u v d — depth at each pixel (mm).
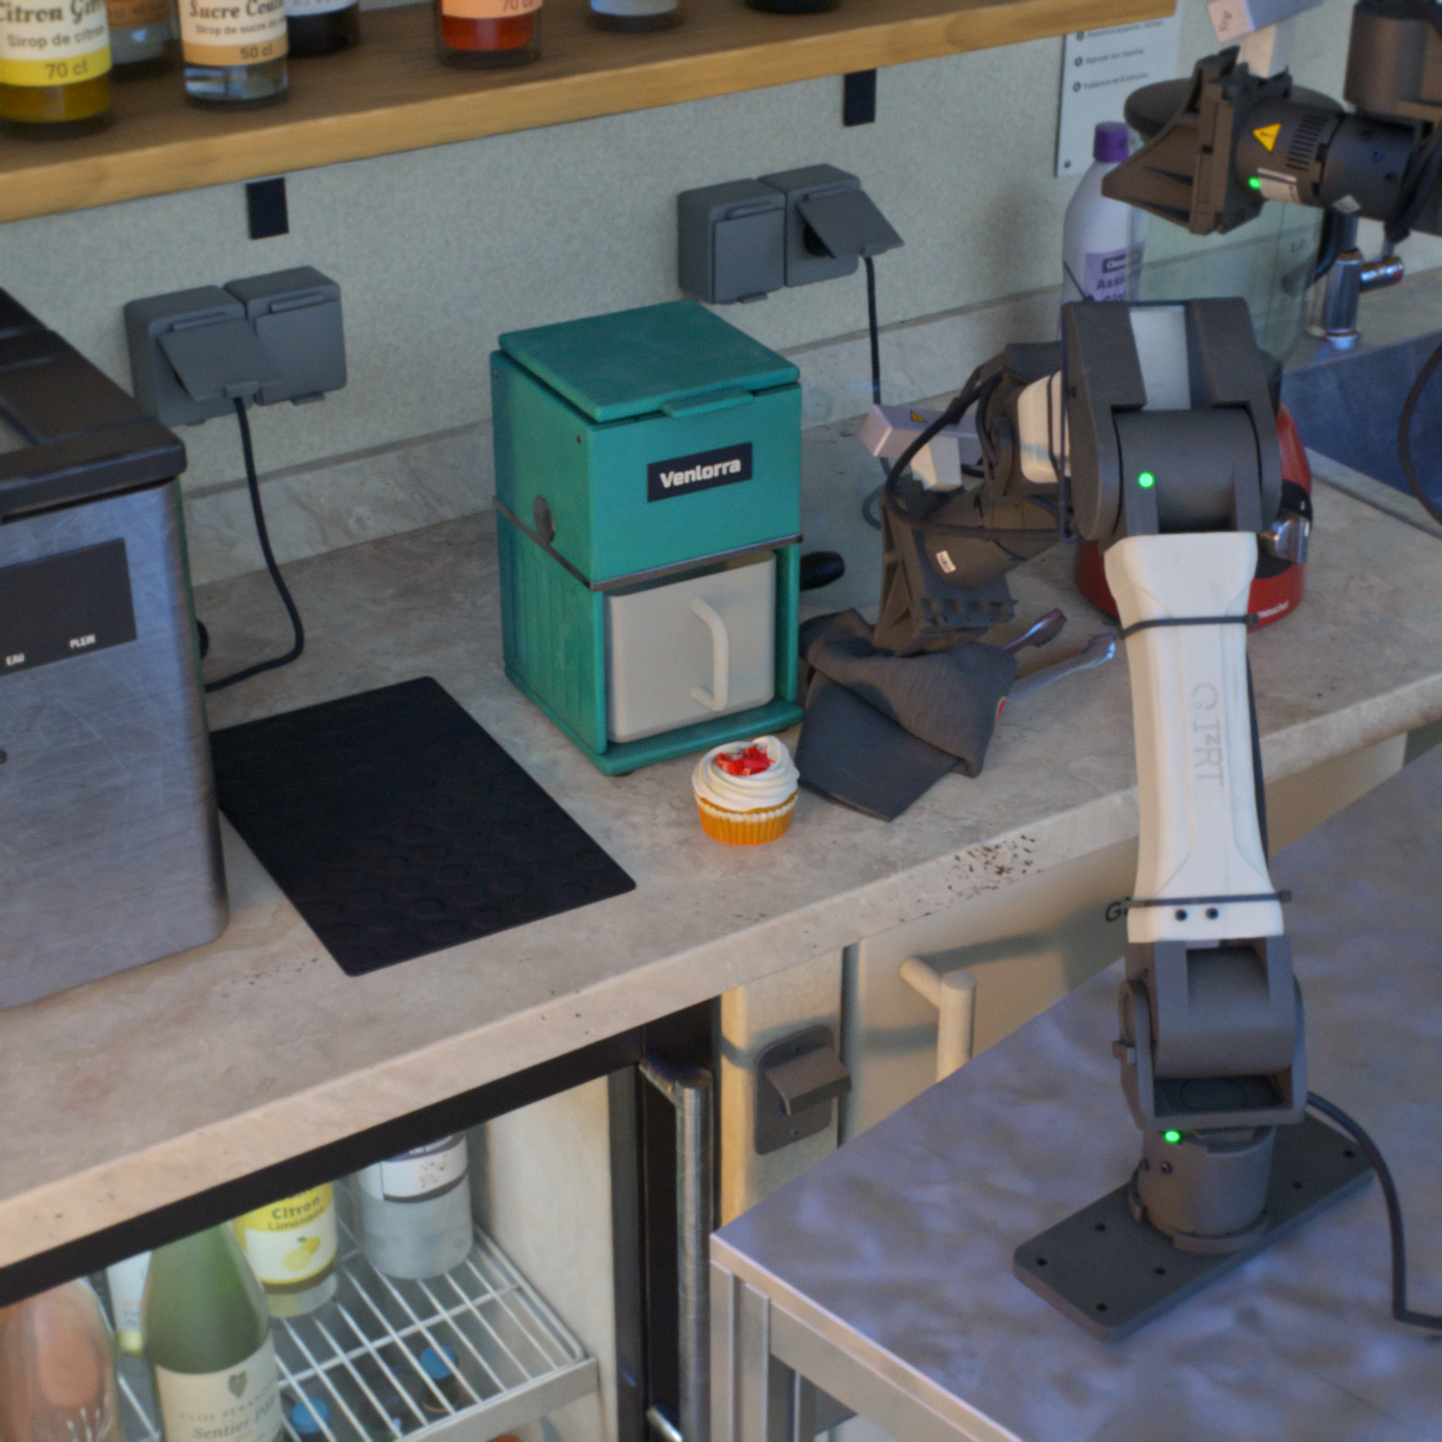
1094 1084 1334
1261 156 1432
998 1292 1193
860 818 1566
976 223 2147
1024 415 1421
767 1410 1252
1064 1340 1165
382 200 1825
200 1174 1307
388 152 1545
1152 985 1175
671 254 1986
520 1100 1477
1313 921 1469
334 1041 1364
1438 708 1746
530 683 1675
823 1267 1209
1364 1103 1319
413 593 1841
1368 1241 1224
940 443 1611
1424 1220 1237
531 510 1600
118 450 1270
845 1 1770
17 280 1698
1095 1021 1383
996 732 1661
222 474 1847
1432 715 1746
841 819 1565
